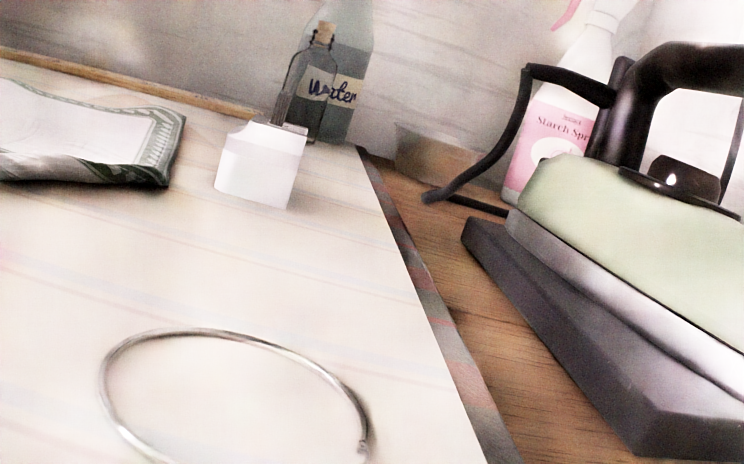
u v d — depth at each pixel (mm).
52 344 126
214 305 176
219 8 608
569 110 575
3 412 98
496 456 147
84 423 106
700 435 181
